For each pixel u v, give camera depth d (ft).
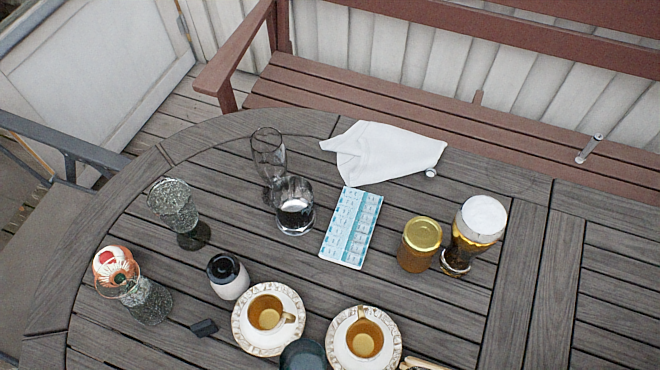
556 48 4.539
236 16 6.259
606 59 4.441
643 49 4.264
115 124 6.292
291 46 5.825
